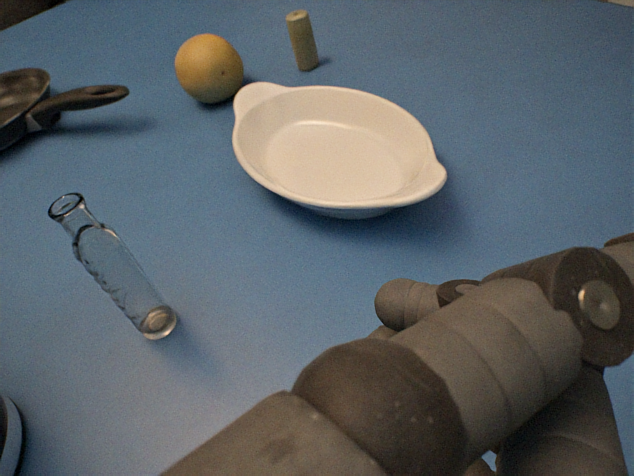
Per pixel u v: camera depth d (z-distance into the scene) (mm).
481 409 53
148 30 762
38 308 368
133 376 303
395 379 50
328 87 424
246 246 362
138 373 304
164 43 704
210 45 486
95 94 519
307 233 357
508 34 493
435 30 536
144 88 608
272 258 347
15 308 374
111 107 591
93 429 283
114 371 309
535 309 61
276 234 364
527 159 358
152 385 295
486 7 547
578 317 62
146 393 292
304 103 436
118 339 327
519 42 477
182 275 356
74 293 370
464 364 55
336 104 423
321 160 397
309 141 420
